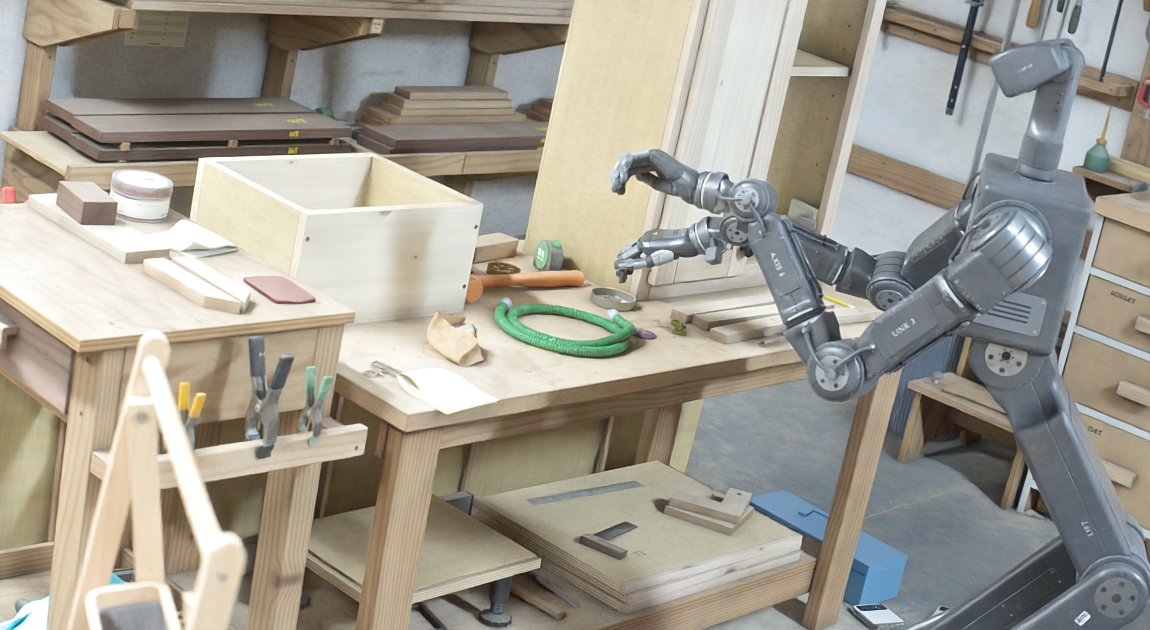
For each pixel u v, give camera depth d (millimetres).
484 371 3141
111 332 2498
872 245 6245
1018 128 5938
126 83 4907
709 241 3452
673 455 4701
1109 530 3024
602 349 3347
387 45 5623
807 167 4217
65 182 2901
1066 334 5074
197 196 3224
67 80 4752
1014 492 5164
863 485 4120
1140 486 4952
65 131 4533
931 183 6095
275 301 2783
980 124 6014
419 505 3010
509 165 5550
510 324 3354
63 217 2864
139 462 1868
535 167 5641
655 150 3027
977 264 2816
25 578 3074
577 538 3809
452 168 5366
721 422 5332
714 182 2996
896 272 3441
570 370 3249
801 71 3998
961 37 5965
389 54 5640
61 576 2571
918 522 4926
